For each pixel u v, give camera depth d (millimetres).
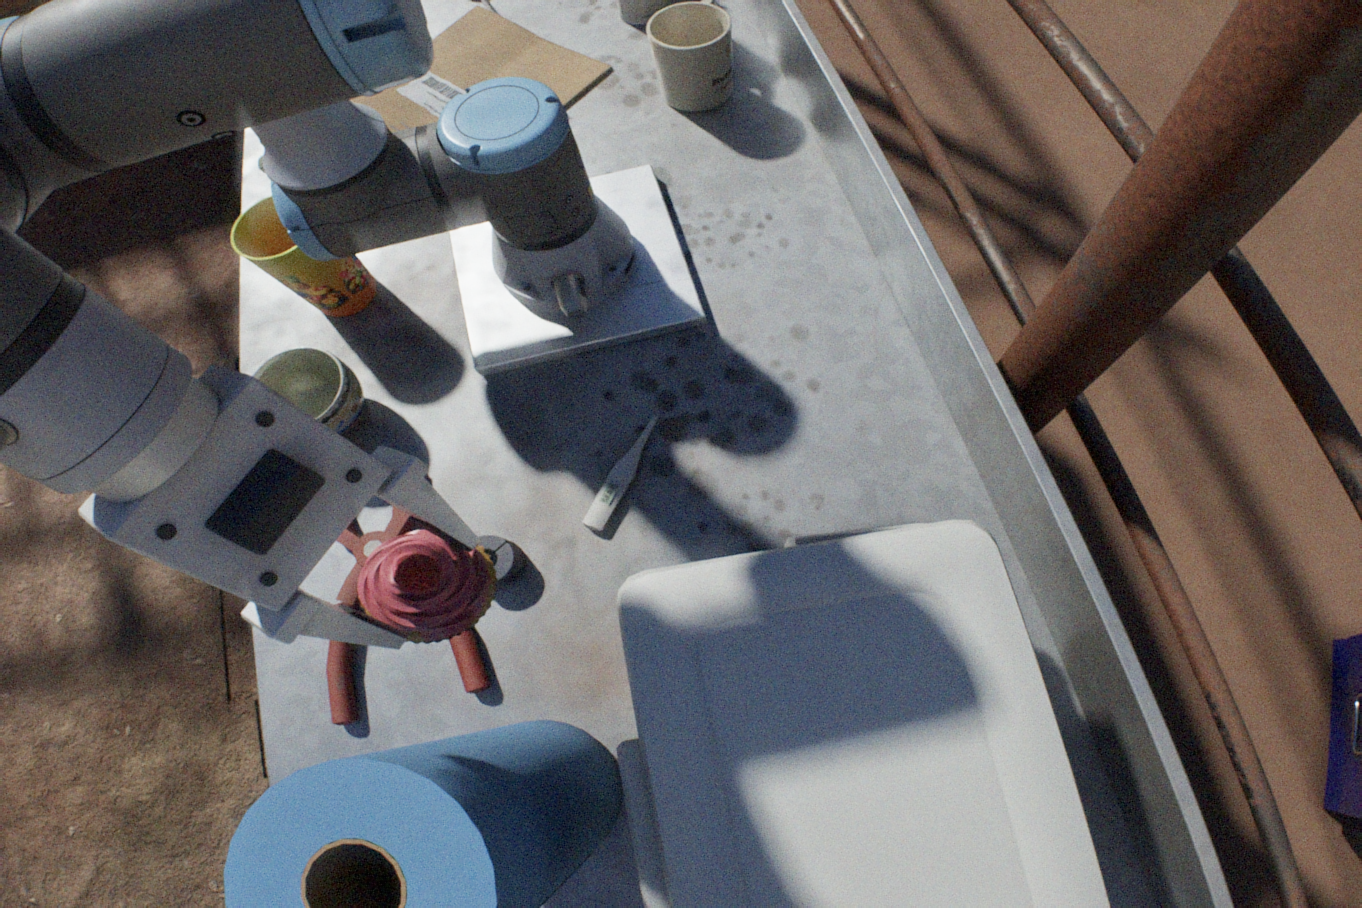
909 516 593
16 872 1305
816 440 625
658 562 596
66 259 1958
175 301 1848
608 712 554
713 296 690
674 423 643
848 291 679
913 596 372
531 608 591
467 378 679
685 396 652
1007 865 319
